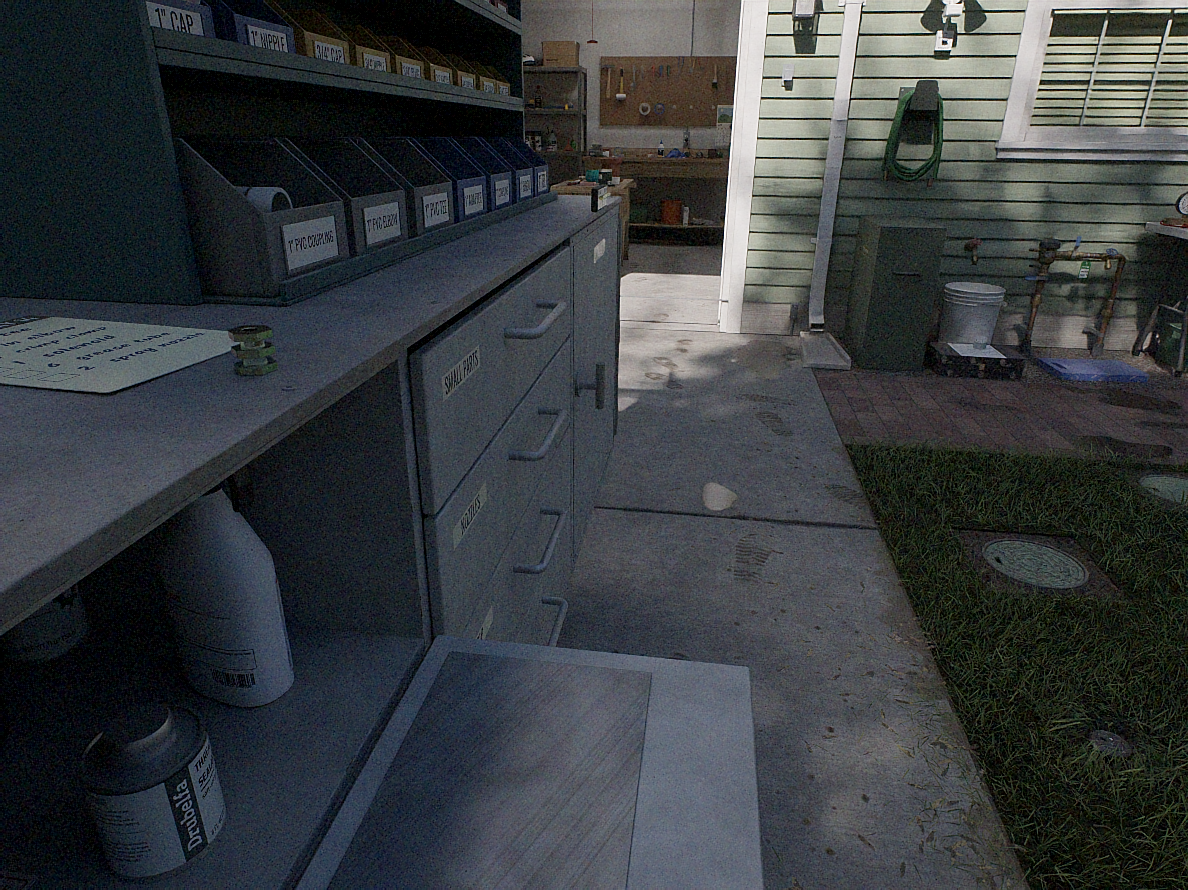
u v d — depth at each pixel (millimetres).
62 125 578
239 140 723
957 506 2459
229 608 556
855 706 1588
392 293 678
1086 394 3563
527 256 898
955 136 4029
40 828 491
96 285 626
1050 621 1876
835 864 1242
